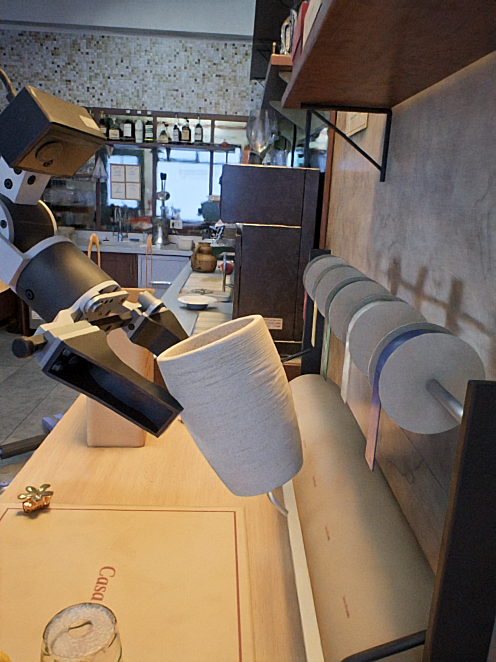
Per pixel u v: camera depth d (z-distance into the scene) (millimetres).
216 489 975
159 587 728
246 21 4675
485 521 317
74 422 1216
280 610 700
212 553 802
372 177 1098
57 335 318
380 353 438
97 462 1047
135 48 4840
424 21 487
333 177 1561
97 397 331
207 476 1017
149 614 681
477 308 594
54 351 315
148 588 725
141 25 4668
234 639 650
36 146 347
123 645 634
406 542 537
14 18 4635
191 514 895
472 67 636
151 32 4779
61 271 365
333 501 606
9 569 746
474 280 604
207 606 700
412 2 442
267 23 3124
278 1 2757
